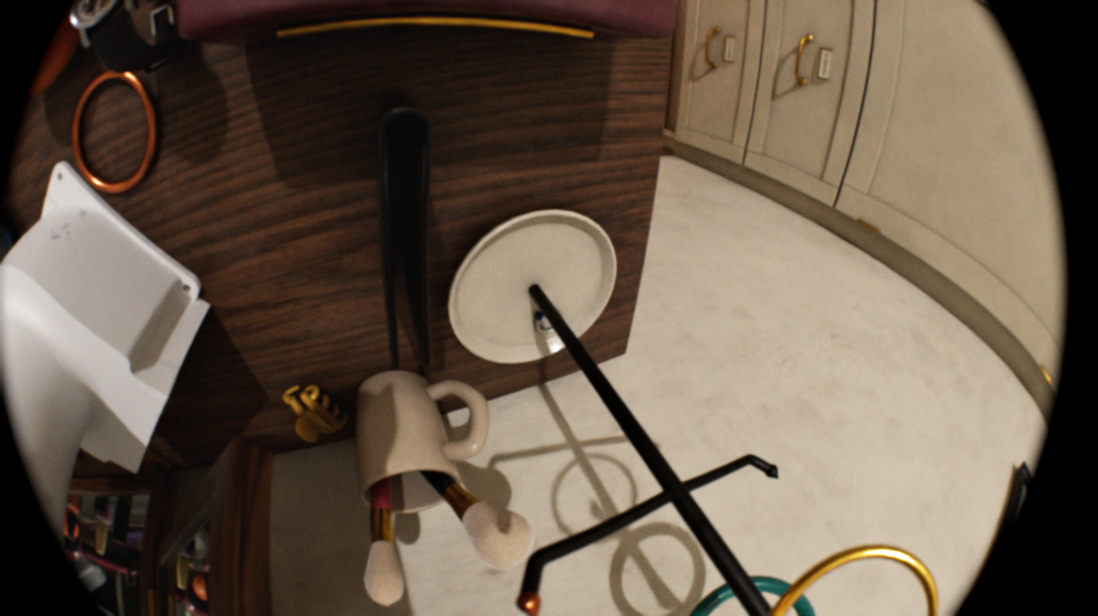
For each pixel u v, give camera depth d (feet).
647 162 0.763
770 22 1.867
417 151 0.375
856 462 0.758
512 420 1.025
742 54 2.239
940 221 1.211
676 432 0.959
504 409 1.059
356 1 0.252
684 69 2.859
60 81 0.166
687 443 0.924
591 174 0.728
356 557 0.663
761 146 2.388
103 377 0.282
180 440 0.651
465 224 0.683
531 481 0.861
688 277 1.623
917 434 0.759
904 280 1.552
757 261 1.738
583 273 0.854
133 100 0.298
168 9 0.250
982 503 0.403
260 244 0.534
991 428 0.609
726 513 0.733
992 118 0.665
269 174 0.482
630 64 0.615
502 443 0.960
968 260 1.052
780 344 1.220
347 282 0.648
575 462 0.904
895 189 1.468
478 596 0.613
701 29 2.503
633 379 1.139
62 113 0.204
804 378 1.067
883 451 0.757
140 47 0.193
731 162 2.829
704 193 2.583
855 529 0.593
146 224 0.407
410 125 0.456
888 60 1.195
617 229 0.839
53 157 0.225
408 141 0.468
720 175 3.014
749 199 2.520
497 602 0.602
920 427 0.776
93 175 0.299
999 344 0.881
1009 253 0.759
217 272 0.518
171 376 0.377
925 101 1.080
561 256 0.800
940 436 0.712
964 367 0.920
